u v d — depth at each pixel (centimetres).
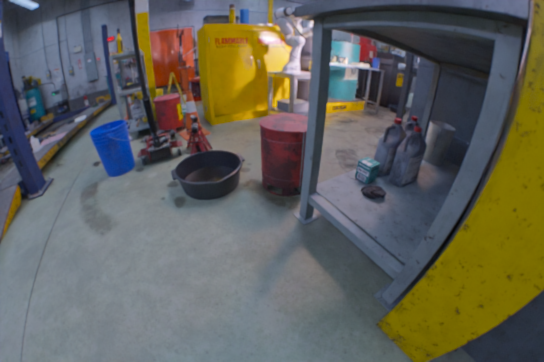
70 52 401.7
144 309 55.4
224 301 62.7
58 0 276.3
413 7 28.1
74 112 379.5
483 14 17.6
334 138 191.9
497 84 21.6
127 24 473.3
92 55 448.5
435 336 33.6
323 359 45.9
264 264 77.1
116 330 45.9
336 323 55.9
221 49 185.4
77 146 190.2
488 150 26.8
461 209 34.3
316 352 48.0
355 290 66.1
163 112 189.0
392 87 320.9
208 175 128.4
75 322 42.5
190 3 545.9
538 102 12.5
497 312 20.3
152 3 478.7
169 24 552.5
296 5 736.0
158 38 425.8
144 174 132.8
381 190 87.4
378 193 84.8
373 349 46.6
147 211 100.0
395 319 46.0
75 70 443.1
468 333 25.5
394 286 56.2
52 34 326.8
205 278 70.1
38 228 75.4
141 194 112.7
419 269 46.9
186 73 420.3
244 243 86.0
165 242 83.3
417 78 134.2
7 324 25.2
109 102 417.3
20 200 87.1
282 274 73.3
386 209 80.0
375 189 88.4
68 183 119.6
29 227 73.9
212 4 585.8
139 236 84.5
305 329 54.8
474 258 25.7
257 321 57.1
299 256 80.5
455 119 117.5
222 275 71.8
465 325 26.5
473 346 31.4
